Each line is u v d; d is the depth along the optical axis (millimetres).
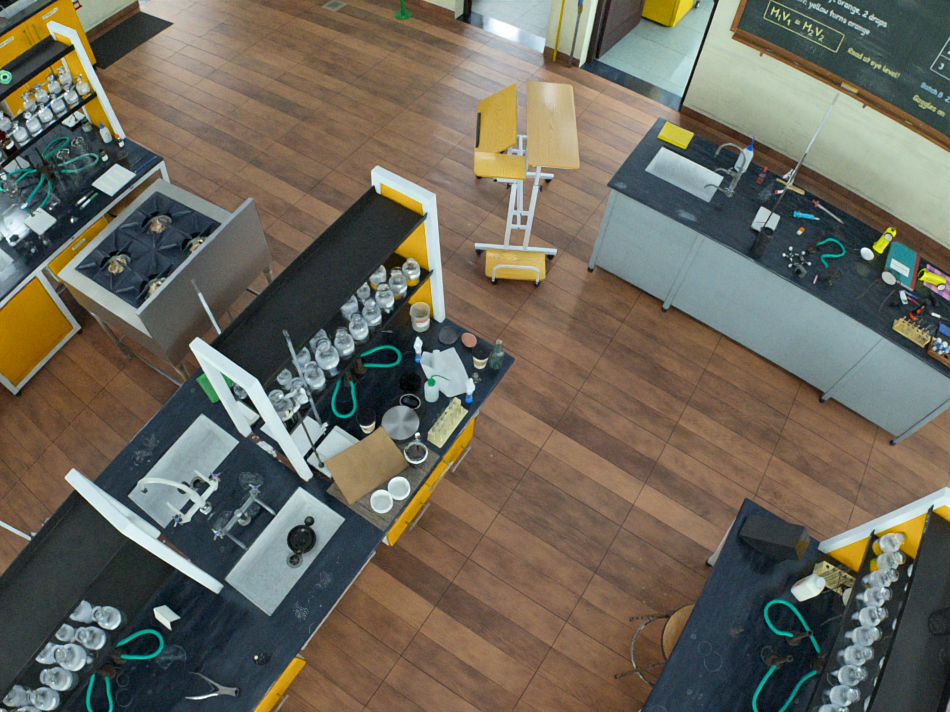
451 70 5282
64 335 3702
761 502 3462
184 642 2240
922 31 3438
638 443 3619
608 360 3886
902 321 3148
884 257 3376
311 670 2943
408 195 2389
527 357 3872
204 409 2726
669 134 3763
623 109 5121
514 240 4329
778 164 4907
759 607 2392
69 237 3204
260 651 2245
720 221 3420
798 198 3564
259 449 2647
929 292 3252
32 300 3236
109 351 3772
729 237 3364
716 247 3431
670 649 2446
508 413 3681
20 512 3226
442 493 3428
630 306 4097
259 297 2183
